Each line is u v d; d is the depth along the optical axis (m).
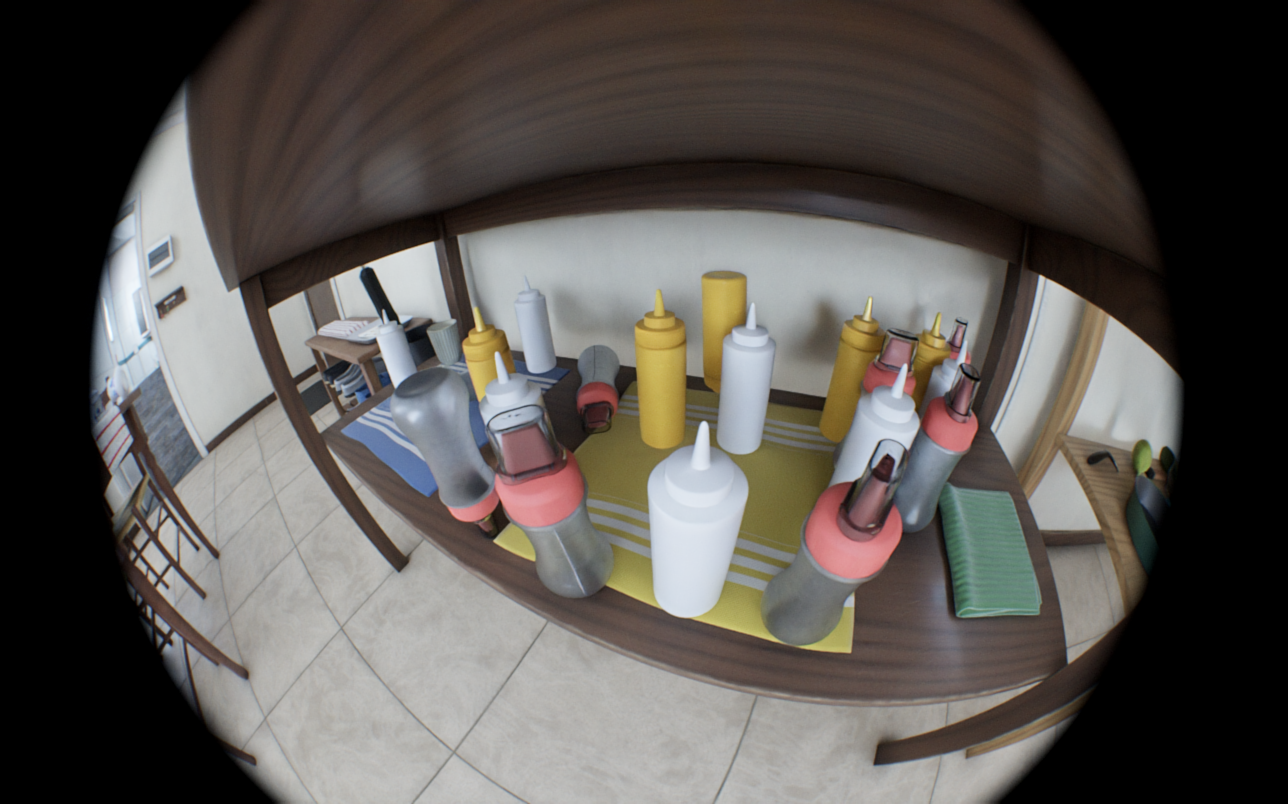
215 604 0.301
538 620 0.596
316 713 0.247
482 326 0.382
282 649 0.342
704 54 0.081
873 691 0.146
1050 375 0.313
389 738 0.284
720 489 0.172
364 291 1.146
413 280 0.944
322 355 1.995
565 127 0.182
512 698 0.435
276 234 0.165
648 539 0.318
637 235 0.595
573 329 0.766
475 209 0.624
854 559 0.137
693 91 0.125
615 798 0.267
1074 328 0.243
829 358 0.554
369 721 0.299
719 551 0.187
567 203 0.541
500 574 0.284
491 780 0.271
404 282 0.973
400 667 0.442
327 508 0.819
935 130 0.096
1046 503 0.383
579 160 0.340
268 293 0.338
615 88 0.118
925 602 0.196
